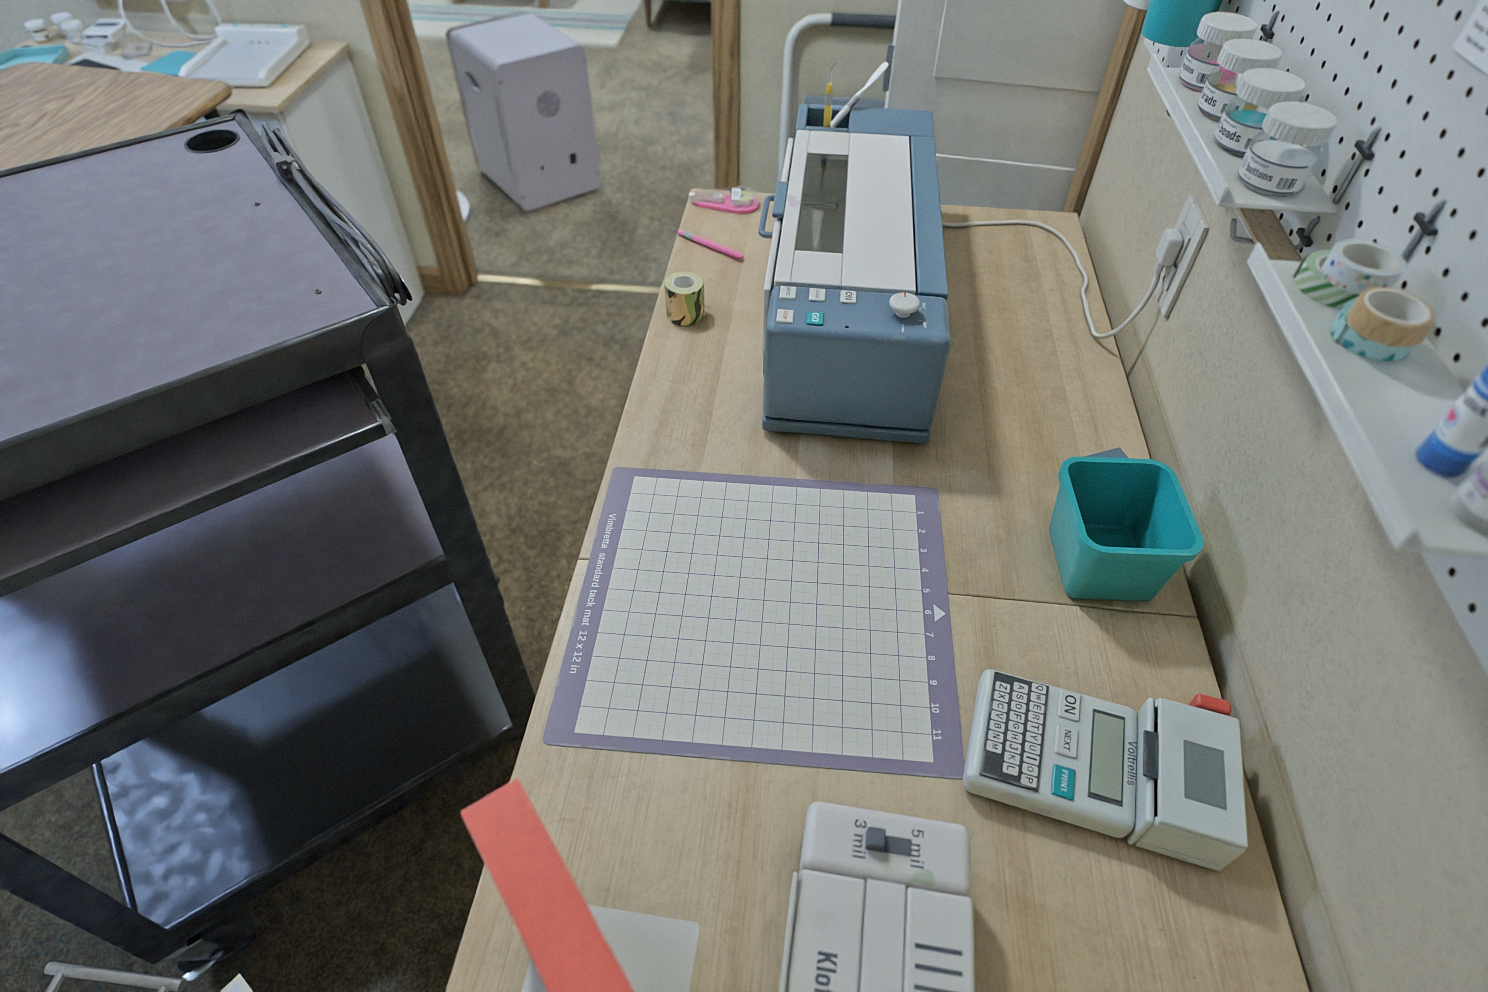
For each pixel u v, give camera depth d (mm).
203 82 1690
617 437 967
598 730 724
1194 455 878
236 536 1161
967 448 960
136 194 1019
